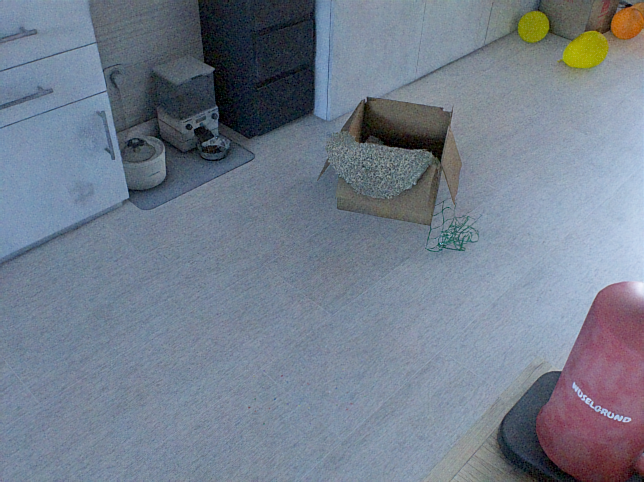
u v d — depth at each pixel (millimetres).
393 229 2172
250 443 1524
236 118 2586
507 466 555
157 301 1874
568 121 2795
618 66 3258
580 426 496
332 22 2417
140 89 2442
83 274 1952
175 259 2018
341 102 2687
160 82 2494
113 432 1535
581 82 3100
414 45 2882
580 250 2119
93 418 1563
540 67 3217
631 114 2865
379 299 1911
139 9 2276
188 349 1739
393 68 2848
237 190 2316
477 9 3136
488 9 3214
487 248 2111
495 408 601
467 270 2024
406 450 1524
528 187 2393
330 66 2535
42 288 1900
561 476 523
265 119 2510
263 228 2153
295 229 2154
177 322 1814
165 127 2492
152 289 1912
